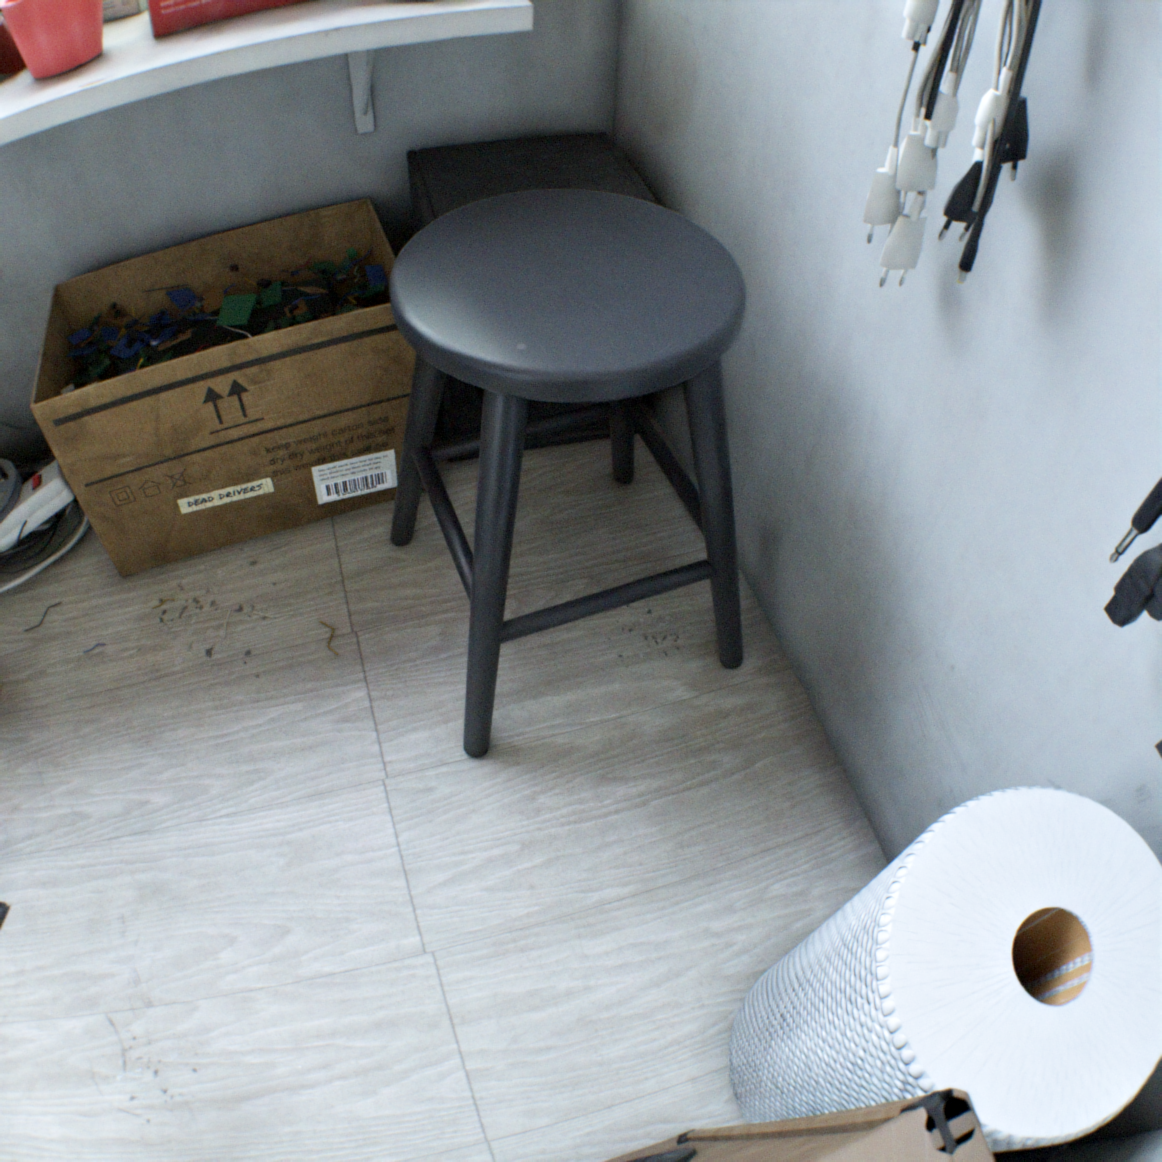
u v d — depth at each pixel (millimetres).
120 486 917
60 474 1007
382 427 1003
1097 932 378
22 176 842
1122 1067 327
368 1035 706
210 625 983
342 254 1081
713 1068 689
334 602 1006
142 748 880
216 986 725
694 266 662
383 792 860
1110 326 402
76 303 971
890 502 689
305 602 1006
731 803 855
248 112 899
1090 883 396
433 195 912
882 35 504
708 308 623
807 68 610
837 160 619
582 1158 638
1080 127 368
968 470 575
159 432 884
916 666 701
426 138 1006
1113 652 460
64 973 716
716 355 612
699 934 770
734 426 962
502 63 949
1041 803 429
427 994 733
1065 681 512
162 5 620
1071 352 441
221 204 985
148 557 1018
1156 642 420
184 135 891
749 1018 648
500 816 846
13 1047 658
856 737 835
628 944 765
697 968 750
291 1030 704
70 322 988
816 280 710
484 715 842
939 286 550
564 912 785
